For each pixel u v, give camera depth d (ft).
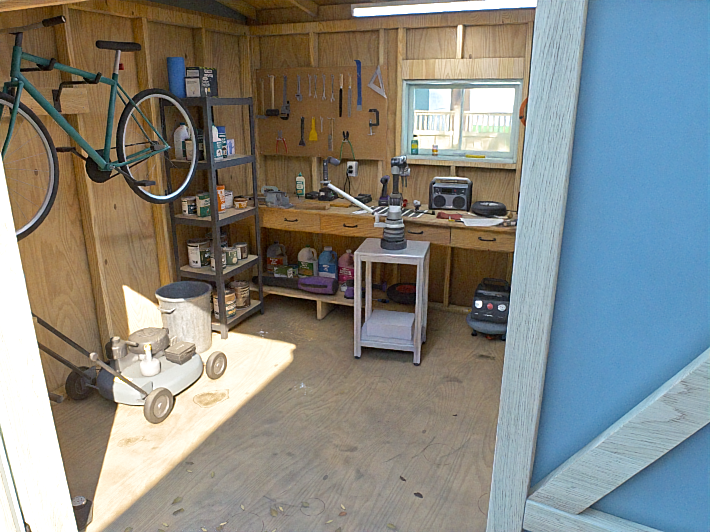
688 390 2.477
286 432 9.299
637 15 2.278
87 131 10.400
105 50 10.548
